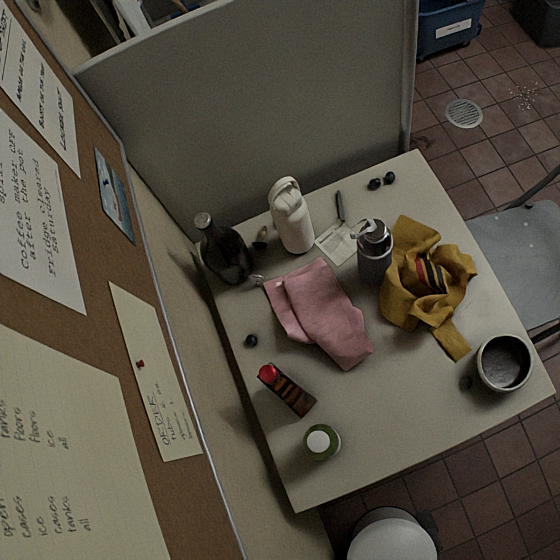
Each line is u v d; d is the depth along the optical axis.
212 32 0.708
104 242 0.577
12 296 0.330
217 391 0.894
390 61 0.903
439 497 1.539
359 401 0.986
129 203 0.759
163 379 0.587
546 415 1.555
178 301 0.886
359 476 0.936
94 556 0.286
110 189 0.677
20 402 0.288
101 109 0.765
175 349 0.683
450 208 1.088
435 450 0.925
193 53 0.734
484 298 1.007
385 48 0.865
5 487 0.236
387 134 1.133
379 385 0.989
